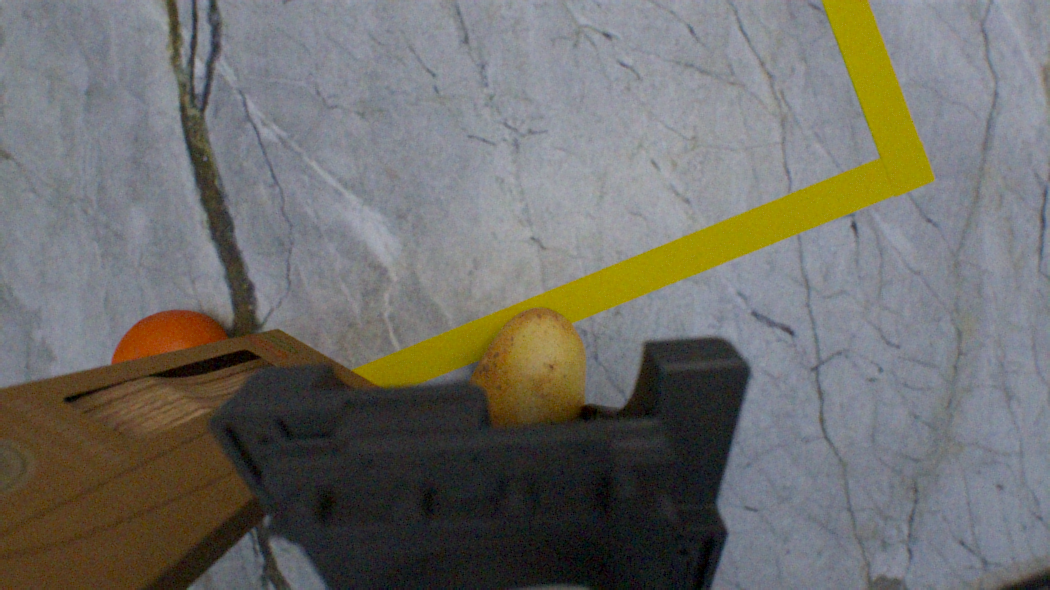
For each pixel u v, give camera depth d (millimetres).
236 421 85
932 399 223
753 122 217
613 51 217
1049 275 218
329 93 222
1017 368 221
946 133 215
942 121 214
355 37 220
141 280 231
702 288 223
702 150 218
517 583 71
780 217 219
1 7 224
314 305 229
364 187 224
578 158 220
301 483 77
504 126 220
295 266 228
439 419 79
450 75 219
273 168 225
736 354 87
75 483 96
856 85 214
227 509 110
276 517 79
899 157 216
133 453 111
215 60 222
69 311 233
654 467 74
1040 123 213
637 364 226
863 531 228
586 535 76
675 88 217
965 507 226
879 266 220
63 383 120
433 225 224
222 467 122
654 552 79
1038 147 214
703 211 220
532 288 225
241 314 230
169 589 97
